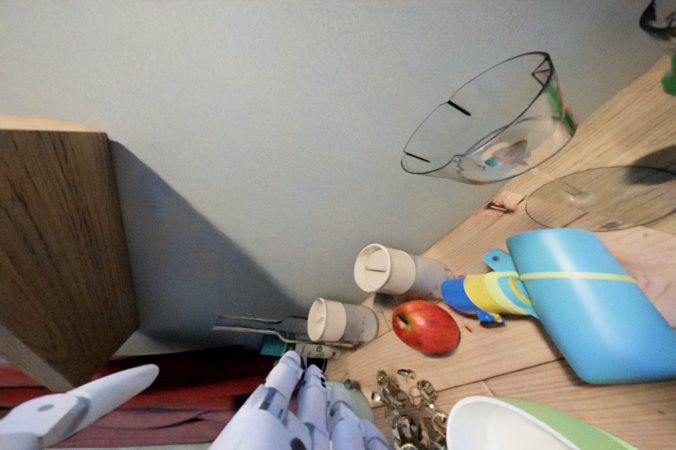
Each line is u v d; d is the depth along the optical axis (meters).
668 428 0.096
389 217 0.246
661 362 0.087
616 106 0.164
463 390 0.177
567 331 0.110
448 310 0.220
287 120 0.168
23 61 0.134
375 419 0.246
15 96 0.147
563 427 0.090
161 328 0.410
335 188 0.214
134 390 0.068
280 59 0.141
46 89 0.145
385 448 0.085
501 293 0.150
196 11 0.124
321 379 0.108
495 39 0.141
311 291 0.349
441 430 0.169
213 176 0.197
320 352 0.365
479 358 0.176
